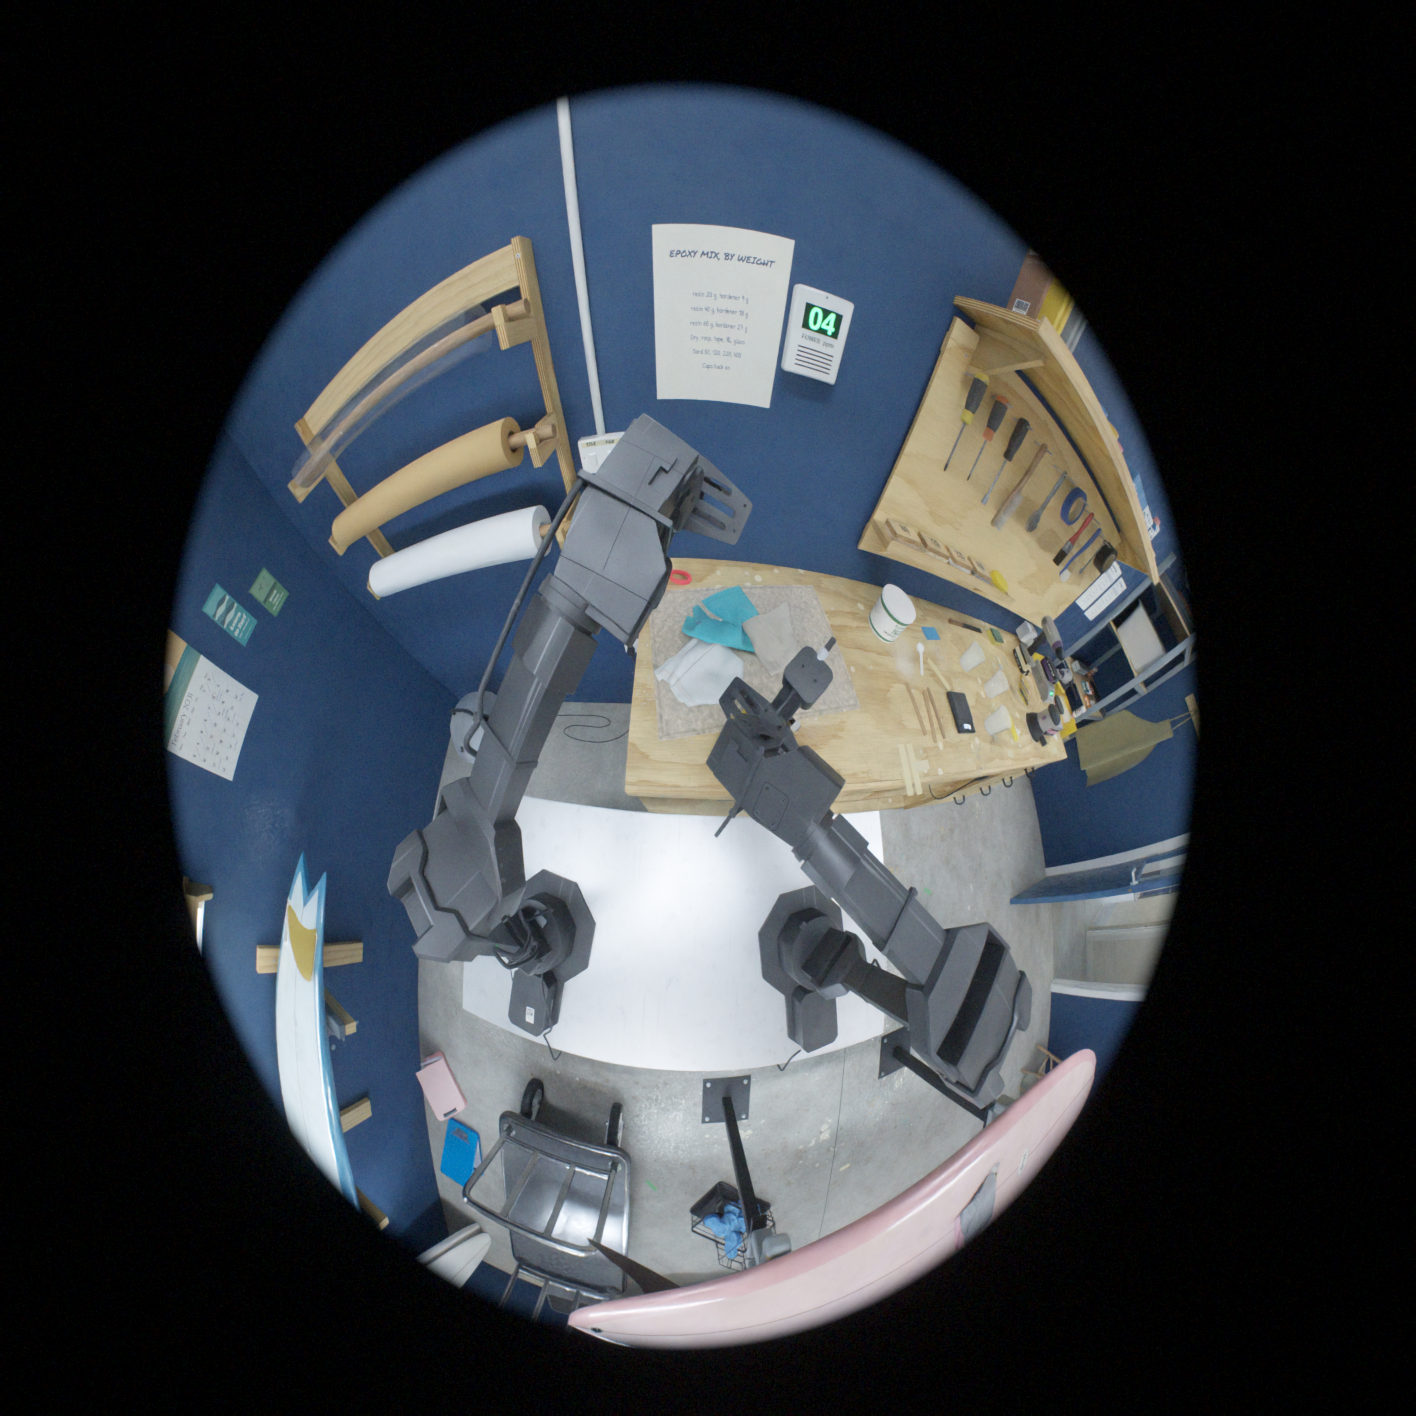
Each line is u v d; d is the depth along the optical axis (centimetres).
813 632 69.1
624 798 140.8
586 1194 41.0
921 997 10.5
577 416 44.7
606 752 150.0
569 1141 53.7
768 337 31.3
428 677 128.8
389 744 99.2
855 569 76.0
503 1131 49.9
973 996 8.9
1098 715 58.1
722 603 71.3
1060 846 93.0
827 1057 87.1
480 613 94.8
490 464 37.1
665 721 58.8
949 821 131.3
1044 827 113.7
